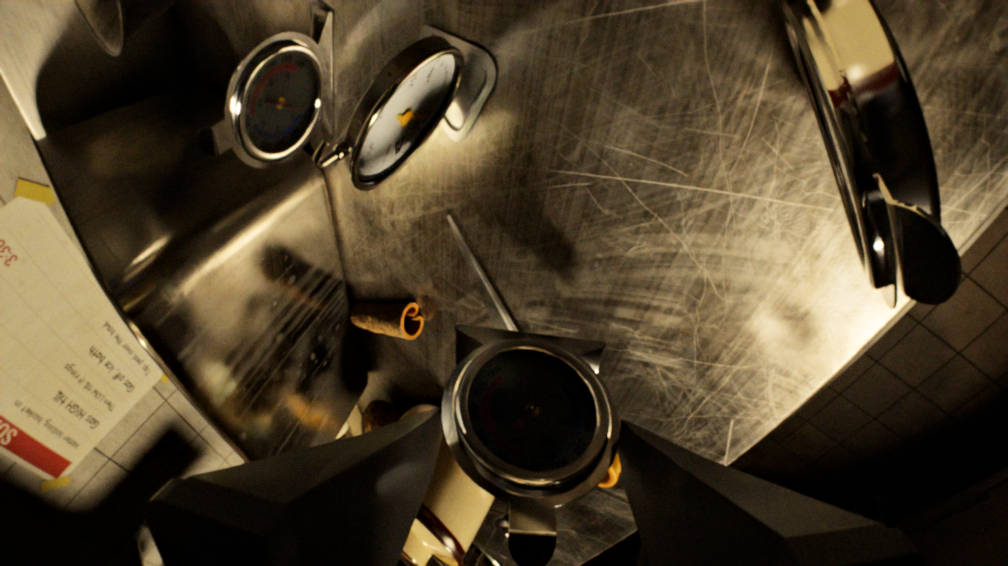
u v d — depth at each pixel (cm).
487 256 20.6
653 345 17.6
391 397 42.4
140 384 38.3
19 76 17.5
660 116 12.1
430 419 10.9
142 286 14.5
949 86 6.8
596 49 12.0
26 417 25.7
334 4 16.7
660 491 8.7
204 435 51.4
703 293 14.7
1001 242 52.1
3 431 23.6
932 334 69.2
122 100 25.5
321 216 25.6
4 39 15.8
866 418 90.3
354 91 19.3
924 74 7.1
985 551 58.0
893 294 5.1
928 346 71.0
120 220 15.8
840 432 97.8
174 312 16.1
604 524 31.0
